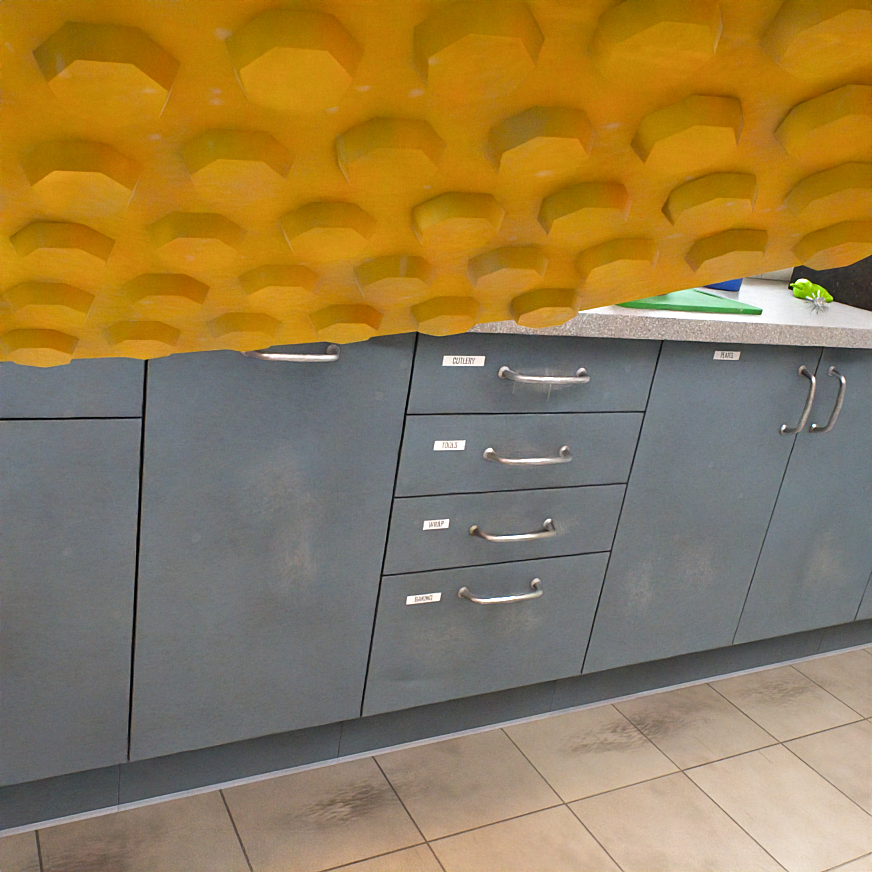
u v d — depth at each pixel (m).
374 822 1.537
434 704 1.730
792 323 1.668
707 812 1.692
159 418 1.193
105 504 1.201
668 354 1.588
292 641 1.433
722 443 1.745
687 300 1.668
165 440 1.208
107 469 1.185
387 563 1.465
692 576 1.855
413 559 1.487
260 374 1.237
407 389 1.359
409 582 1.502
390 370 1.333
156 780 1.488
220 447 1.249
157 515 1.243
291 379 1.262
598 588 1.731
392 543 1.454
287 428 1.288
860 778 1.866
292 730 1.586
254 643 1.399
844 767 1.894
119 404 1.160
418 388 1.368
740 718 2.010
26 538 1.168
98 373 1.133
